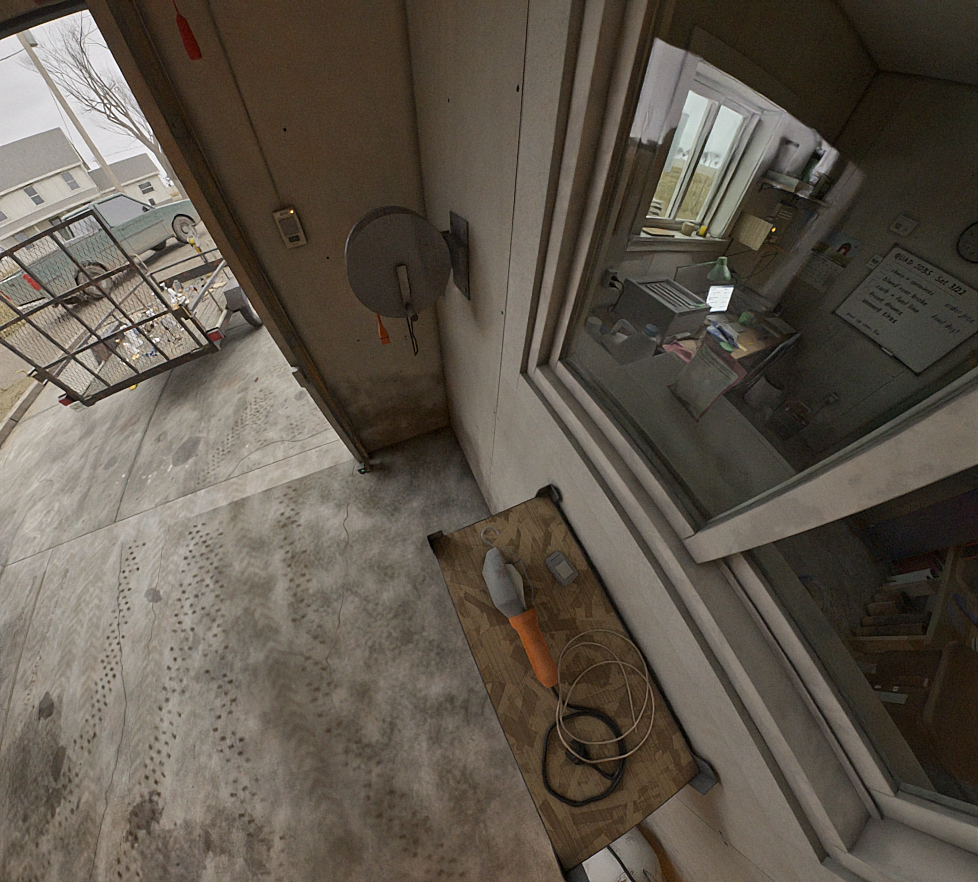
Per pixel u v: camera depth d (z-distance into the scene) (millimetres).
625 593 473
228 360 2476
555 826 298
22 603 1007
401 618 1272
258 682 1039
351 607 1289
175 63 313
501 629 492
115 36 198
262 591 1296
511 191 389
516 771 892
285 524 1528
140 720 836
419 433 1900
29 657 850
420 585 1370
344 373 1266
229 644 1121
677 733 366
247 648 1123
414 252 610
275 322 819
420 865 669
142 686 927
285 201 654
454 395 1469
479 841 730
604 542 500
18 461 1683
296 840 680
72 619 1032
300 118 512
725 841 288
